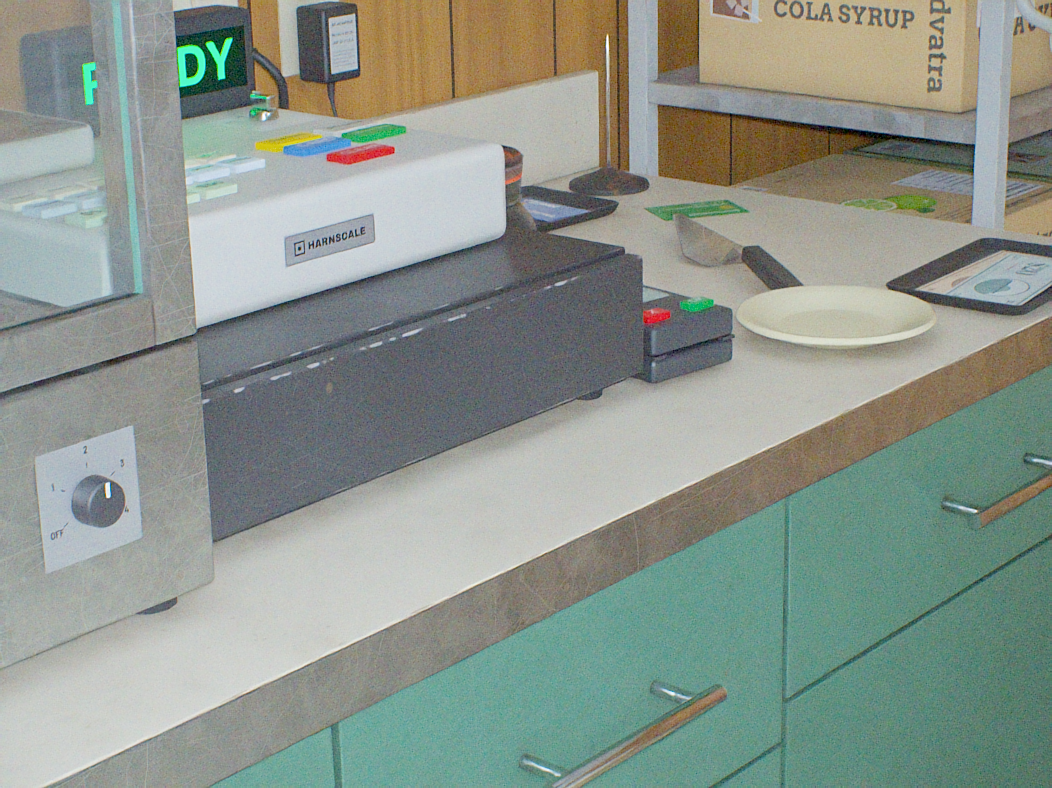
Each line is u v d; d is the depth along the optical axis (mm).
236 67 1597
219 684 1069
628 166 2286
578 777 1256
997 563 1718
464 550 1230
